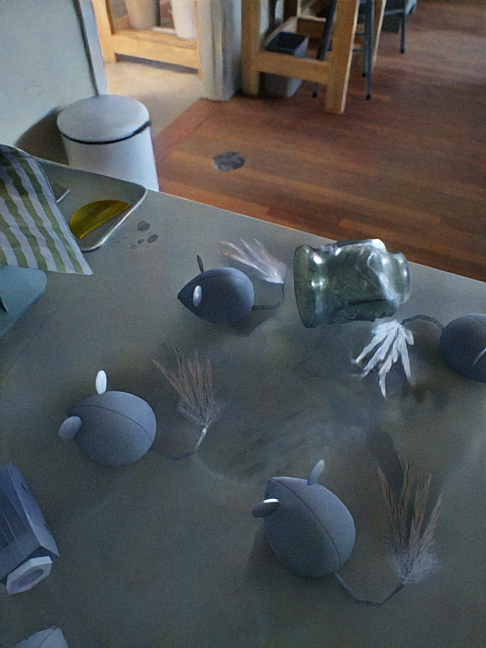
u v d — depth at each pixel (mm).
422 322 503
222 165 2288
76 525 371
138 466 402
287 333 493
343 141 2431
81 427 381
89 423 378
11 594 341
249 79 2696
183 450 411
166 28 2888
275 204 2094
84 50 1681
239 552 359
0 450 410
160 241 585
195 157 2333
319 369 465
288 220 2023
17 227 366
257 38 2534
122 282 540
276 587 344
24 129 1558
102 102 1602
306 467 401
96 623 329
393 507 380
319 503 336
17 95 1495
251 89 2730
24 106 1530
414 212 2060
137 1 2803
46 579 347
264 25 2867
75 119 1548
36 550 326
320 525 326
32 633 326
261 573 350
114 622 330
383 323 502
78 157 1583
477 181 2209
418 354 476
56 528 369
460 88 2813
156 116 2591
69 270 364
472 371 436
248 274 548
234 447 413
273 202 2103
